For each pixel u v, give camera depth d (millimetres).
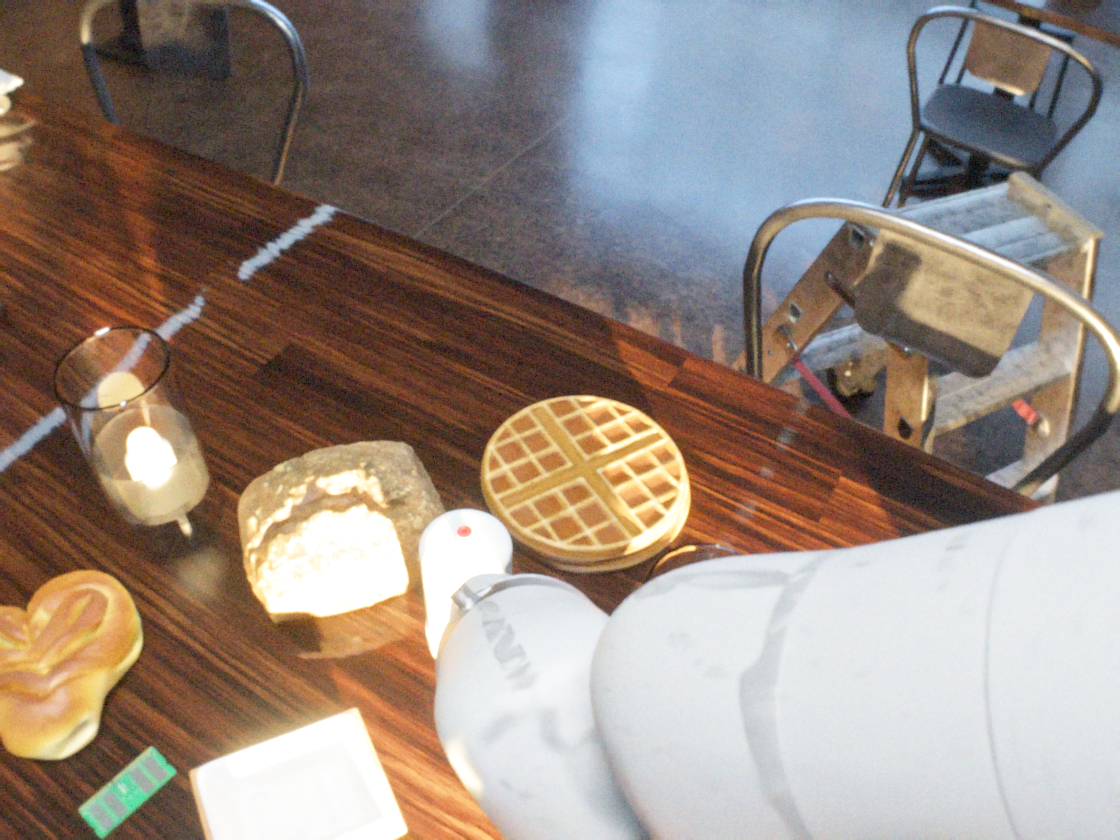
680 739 210
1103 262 2700
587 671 284
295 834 570
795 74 3472
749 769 194
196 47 1520
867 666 173
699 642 214
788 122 3183
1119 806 130
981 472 2062
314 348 925
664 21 3769
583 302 2421
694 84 3352
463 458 832
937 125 2296
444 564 588
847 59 3613
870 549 204
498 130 3040
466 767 285
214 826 544
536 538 726
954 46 3374
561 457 787
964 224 1425
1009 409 2212
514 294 996
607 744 236
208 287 988
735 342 2337
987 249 987
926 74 3574
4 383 875
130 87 3236
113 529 759
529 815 282
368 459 720
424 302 981
